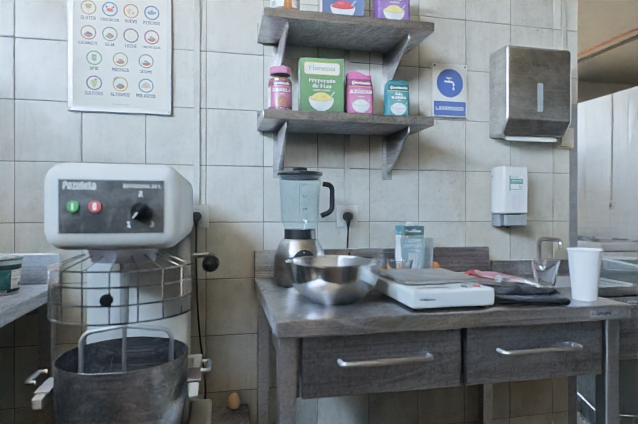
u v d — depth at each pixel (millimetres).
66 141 1574
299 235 1483
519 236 1948
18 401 1545
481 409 1837
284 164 1734
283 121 1521
